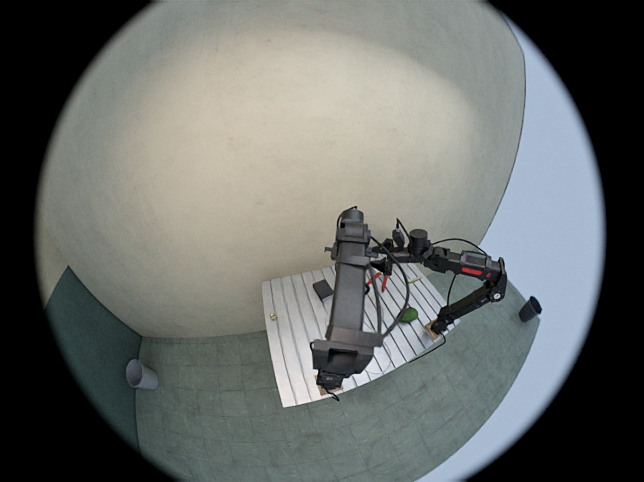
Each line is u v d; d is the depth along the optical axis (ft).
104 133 0.652
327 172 2.172
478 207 4.306
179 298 2.633
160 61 0.595
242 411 2.279
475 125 2.259
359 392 2.852
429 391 2.486
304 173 2.087
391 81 1.551
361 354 0.603
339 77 1.433
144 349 2.738
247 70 1.127
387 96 1.688
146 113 0.903
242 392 2.713
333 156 2.058
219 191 1.852
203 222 1.998
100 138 0.640
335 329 0.676
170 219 1.772
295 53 1.136
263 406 2.495
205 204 1.873
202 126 1.332
